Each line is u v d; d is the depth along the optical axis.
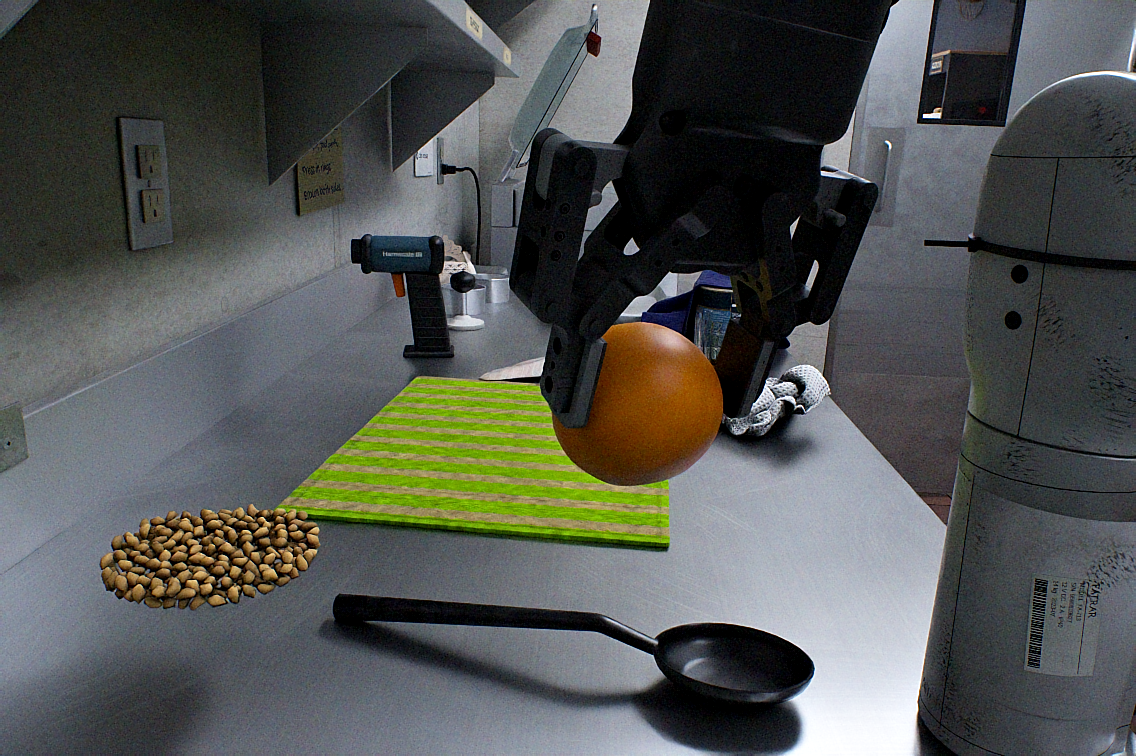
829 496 0.754
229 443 0.824
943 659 0.428
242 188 0.959
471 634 0.520
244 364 0.949
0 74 0.568
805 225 0.335
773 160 0.289
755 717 0.454
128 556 0.468
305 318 1.141
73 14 0.642
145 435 0.745
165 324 0.801
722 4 0.242
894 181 2.773
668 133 0.269
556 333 0.301
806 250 0.335
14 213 0.588
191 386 0.826
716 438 0.895
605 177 0.271
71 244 0.653
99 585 0.559
